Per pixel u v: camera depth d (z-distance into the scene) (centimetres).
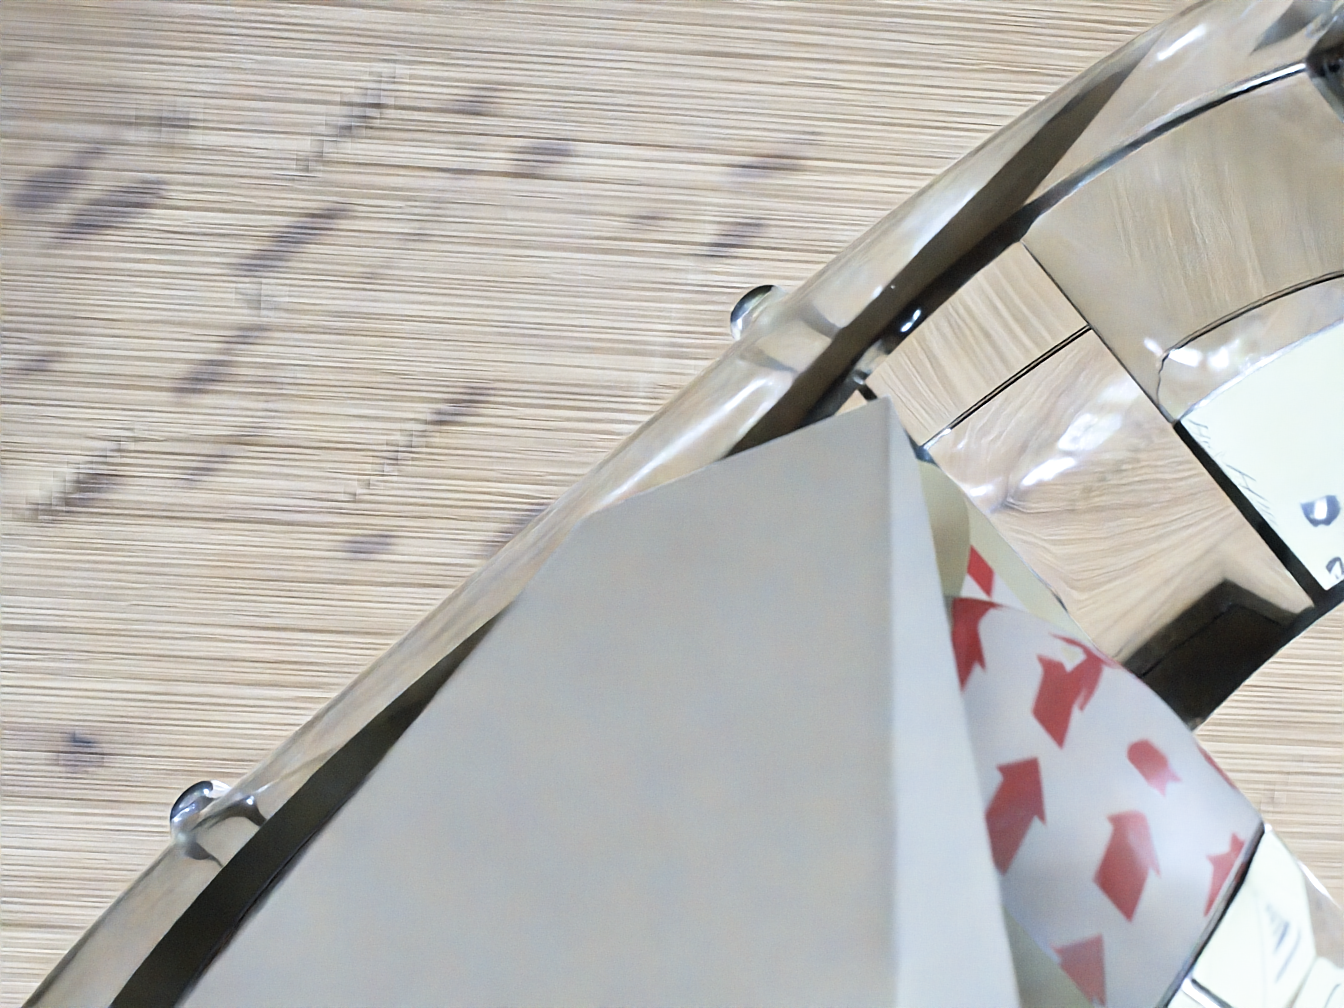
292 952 8.5
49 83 24.9
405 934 8.2
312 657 26.3
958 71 25.6
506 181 25.5
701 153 25.5
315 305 25.6
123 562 25.9
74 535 25.8
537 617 11.6
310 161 25.3
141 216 25.3
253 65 25.1
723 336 25.9
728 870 7.5
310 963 8.3
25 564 25.9
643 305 25.8
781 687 9.1
